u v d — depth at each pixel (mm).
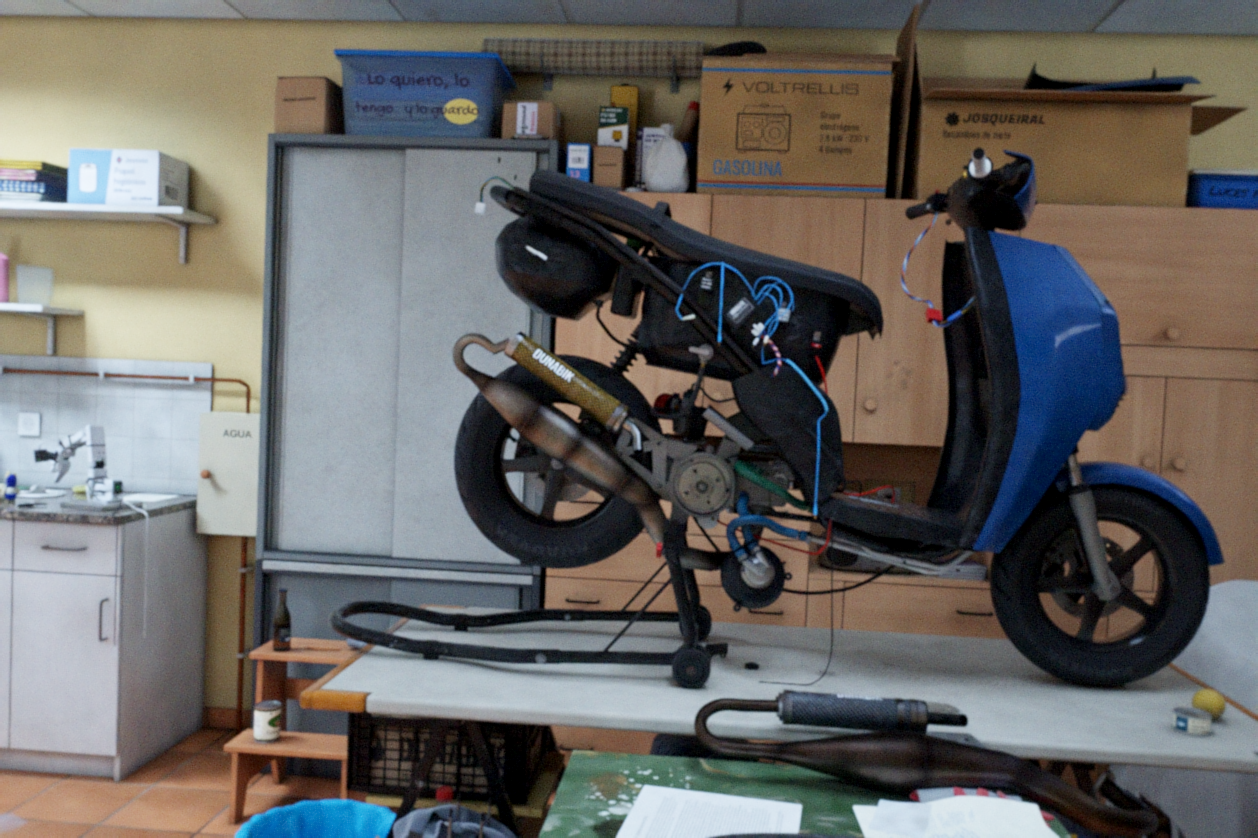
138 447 3939
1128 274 3233
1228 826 2682
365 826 2546
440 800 2151
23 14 3898
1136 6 3349
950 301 2437
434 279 3423
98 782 3397
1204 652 2857
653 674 2213
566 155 3569
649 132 3526
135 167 3674
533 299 2253
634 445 2175
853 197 3312
